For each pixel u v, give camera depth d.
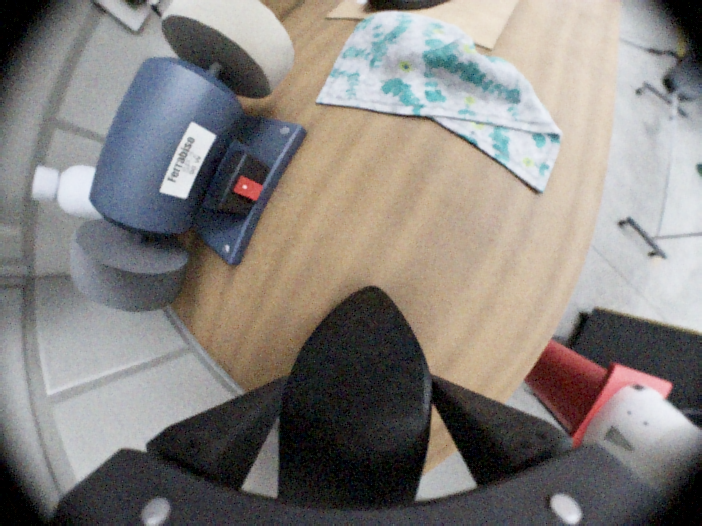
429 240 0.187
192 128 0.111
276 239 0.225
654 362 0.273
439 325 0.184
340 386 0.110
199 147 0.127
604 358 0.493
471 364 0.175
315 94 0.216
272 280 0.226
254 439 0.063
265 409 0.080
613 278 0.704
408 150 0.191
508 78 0.122
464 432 0.061
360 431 0.088
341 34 0.209
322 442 0.084
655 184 0.550
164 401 0.158
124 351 0.166
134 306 0.121
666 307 0.528
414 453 0.075
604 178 0.127
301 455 0.079
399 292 0.194
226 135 0.150
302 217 0.217
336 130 0.209
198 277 0.261
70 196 0.104
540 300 0.157
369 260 0.201
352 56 0.190
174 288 0.168
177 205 0.138
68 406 0.070
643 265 0.614
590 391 0.163
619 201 0.675
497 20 0.144
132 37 0.102
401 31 0.146
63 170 0.114
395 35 0.151
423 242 0.189
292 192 0.221
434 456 0.179
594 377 0.174
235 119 0.147
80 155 0.128
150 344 0.211
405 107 0.182
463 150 0.177
